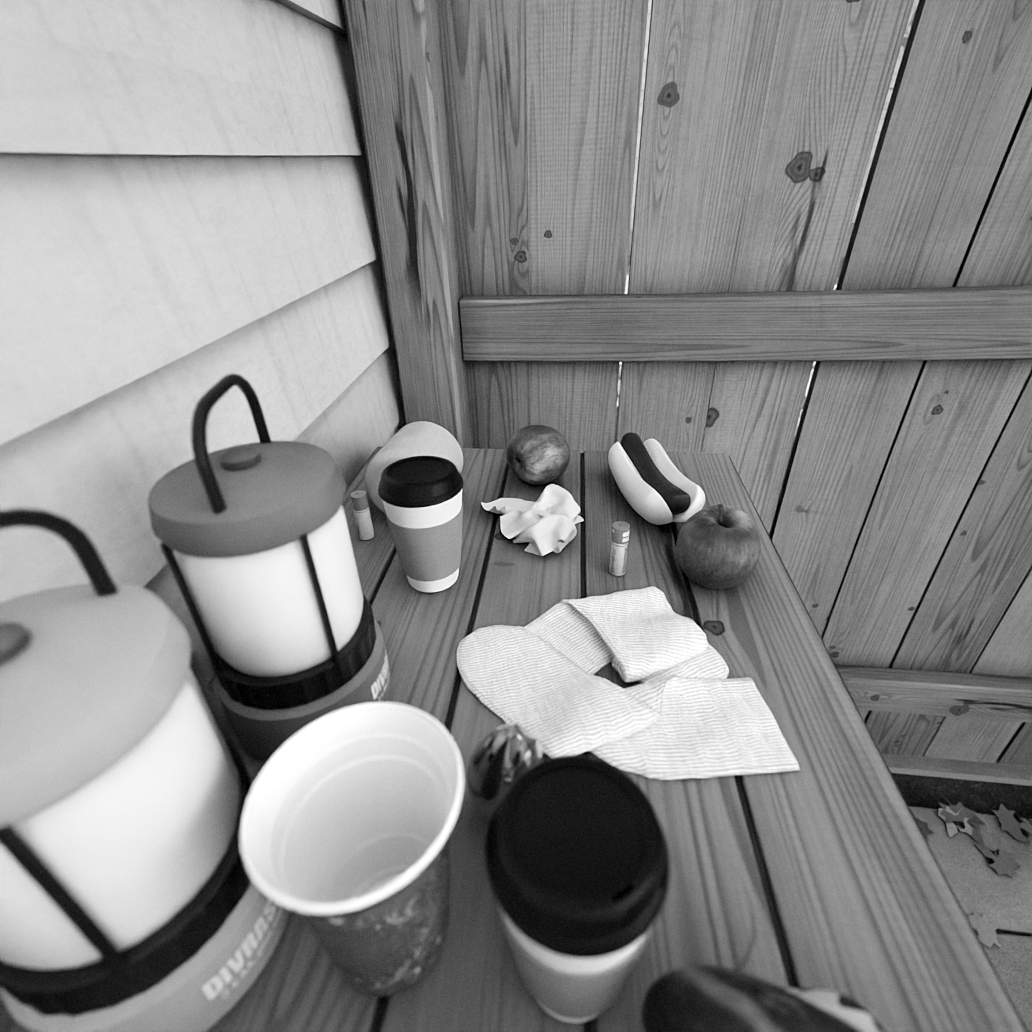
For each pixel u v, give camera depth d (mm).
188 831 210
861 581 1058
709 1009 181
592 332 825
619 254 802
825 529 1007
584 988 202
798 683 388
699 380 885
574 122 728
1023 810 1272
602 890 185
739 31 670
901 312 775
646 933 205
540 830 204
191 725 208
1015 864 1140
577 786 217
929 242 764
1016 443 895
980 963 259
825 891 282
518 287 838
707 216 768
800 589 1081
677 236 784
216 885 226
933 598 1062
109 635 190
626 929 184
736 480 628
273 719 319
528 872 192
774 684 388
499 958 261
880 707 1170
